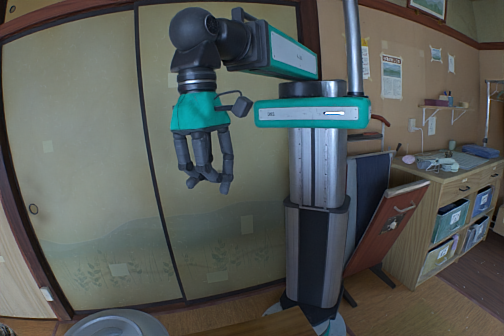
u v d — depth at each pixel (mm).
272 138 1273
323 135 904
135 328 236
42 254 1044
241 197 1308
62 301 1114
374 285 1430
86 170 1042
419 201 1129
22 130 868
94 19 858
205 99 319
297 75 633
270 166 1312
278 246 1476
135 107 1048
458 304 1088
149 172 1152
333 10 1164
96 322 236
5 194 853
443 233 1237
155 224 1230
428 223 1176
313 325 1038
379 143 1506
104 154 1054
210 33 298
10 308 972
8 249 920
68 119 949
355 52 691
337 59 1253
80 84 927
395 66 1390
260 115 729
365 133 1296
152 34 948
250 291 1505
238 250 1393
